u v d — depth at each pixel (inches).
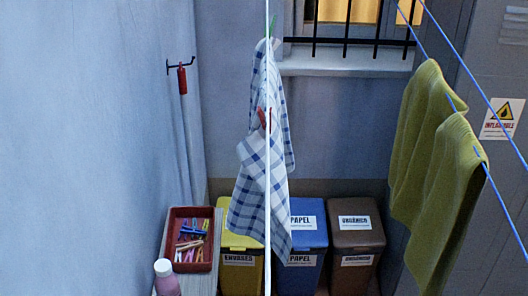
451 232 32.89
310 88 82.06
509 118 61.09
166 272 40.28
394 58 80.73
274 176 31.91
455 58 58.12
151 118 46.78
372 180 94.95
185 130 58.90
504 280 83.77
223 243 86.25
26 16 20.46
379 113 85.11
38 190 22.32
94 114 30.41
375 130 87.43
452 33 58.81
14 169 19.90
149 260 45.90
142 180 43.42
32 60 21.36
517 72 56.71
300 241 86.60
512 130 62.32
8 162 19.36
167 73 53.99
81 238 28.07
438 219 33.33
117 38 34.86
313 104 84.07
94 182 30.55
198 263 47.00
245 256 88.04
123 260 37.02
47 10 22.66
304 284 94.26
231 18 74.18
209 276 47.92
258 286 94.69
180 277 47.75
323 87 81.92
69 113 26.20
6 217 19.13
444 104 33.31
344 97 83.12
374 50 78.00
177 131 61.42
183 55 64.89
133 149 40.24
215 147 90.07
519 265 81.06
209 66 79.51
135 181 40.95
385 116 85.49
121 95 36.43
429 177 35.60
